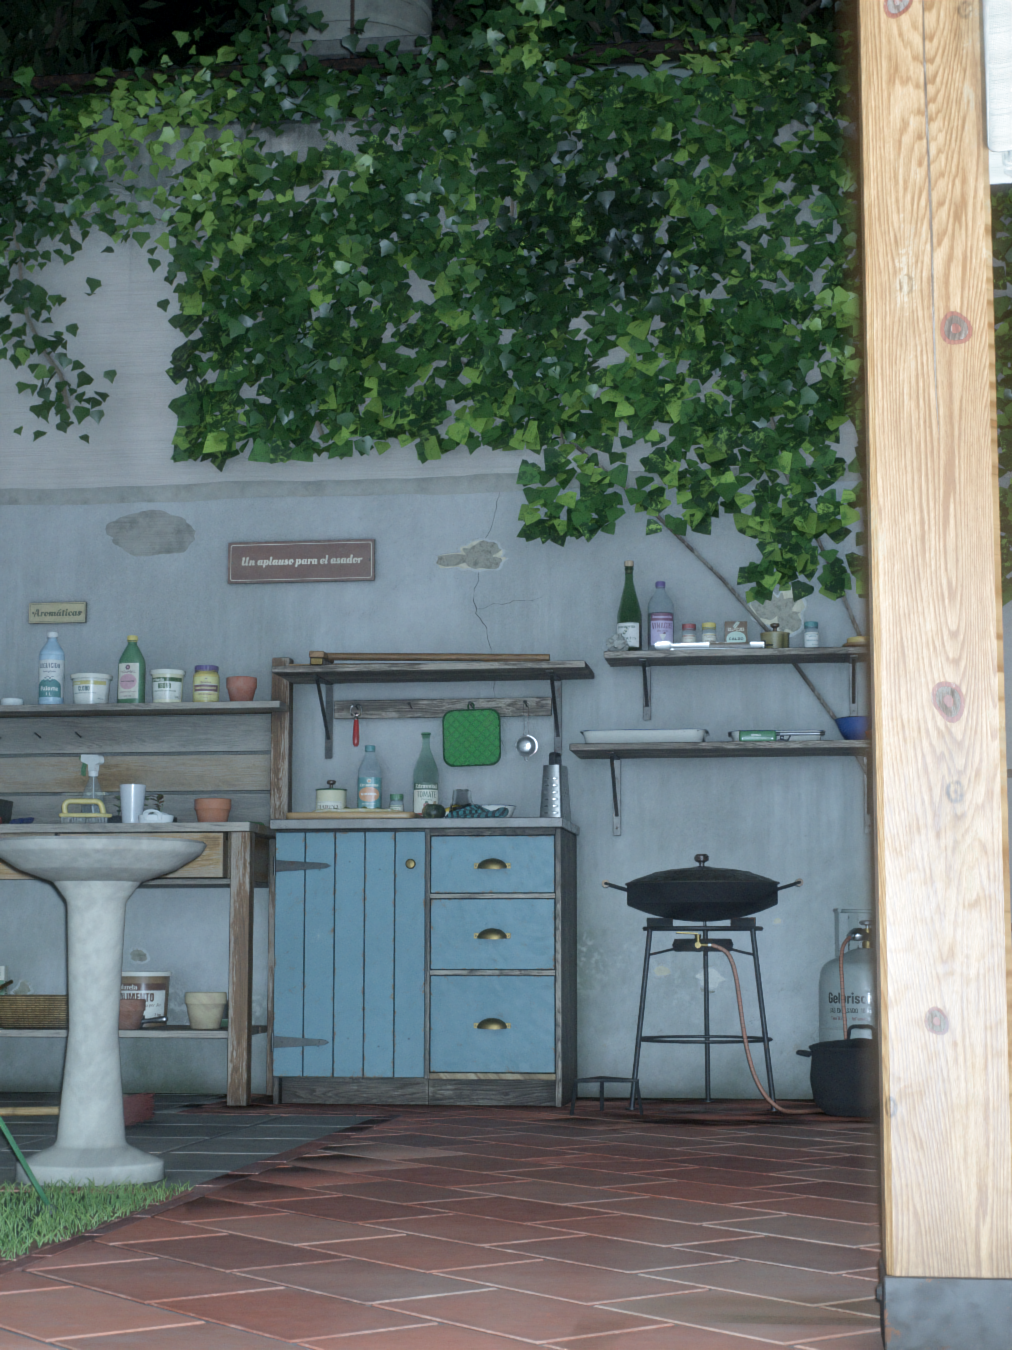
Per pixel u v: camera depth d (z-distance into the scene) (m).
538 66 7.295
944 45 2.646
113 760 7.225
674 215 7.125
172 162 7.362
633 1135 5.461
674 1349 2.519
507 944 6.535
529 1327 2.662
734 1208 3.904
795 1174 4.504
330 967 6.580
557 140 7.158
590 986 6.946
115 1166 4.291
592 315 7.189
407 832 6.599
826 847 6.898
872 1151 5.024
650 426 7.094
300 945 6.601
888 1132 2.501
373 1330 2.647
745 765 6.965
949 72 2.641
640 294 7.140
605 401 7.094
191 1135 5.458
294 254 7.296
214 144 7.318
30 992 7.196
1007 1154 2.477
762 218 7.174
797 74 7.167
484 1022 6.498
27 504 7.409
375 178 7.325
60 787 7.239
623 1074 6.898
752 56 7.132
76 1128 4.362
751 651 6.784
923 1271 2.474
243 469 7.314
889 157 2.639
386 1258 3.266
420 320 7.220
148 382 7.399
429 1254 3.309
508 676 6.991
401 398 7.187
